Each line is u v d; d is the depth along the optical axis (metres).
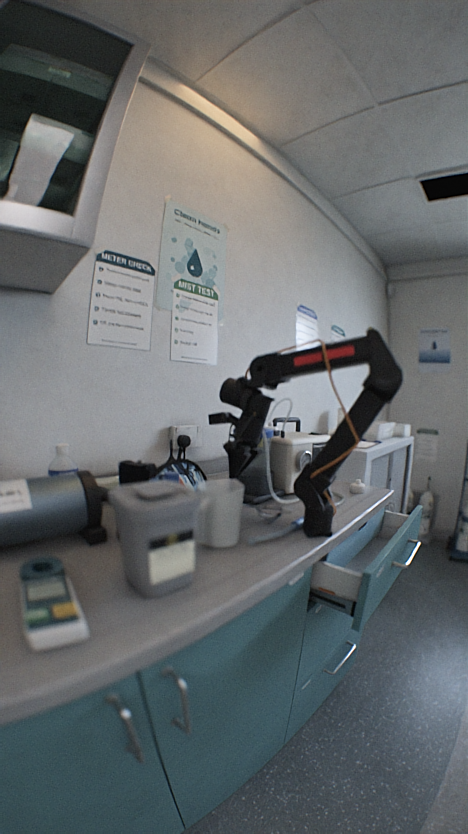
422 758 0.569
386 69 0.648
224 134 1.006
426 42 0.457
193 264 0.991
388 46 0.531
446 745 0.591
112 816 0.224
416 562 2.026
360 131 1.057
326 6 0.407
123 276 0.807
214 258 1.058
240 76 0.787
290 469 0.868
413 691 0.892
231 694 0.425
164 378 0.957
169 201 0.878
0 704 0.153
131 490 0.422
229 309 1.142
